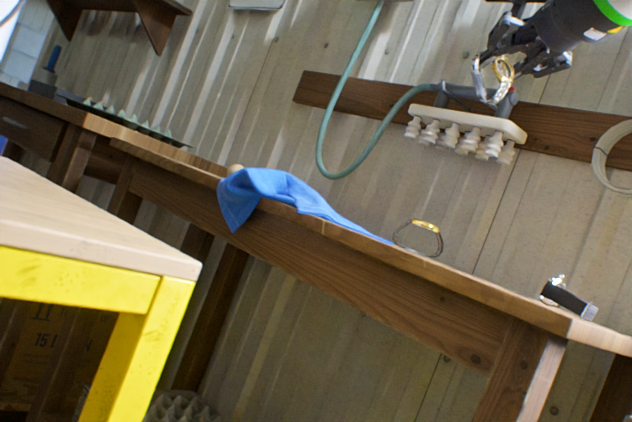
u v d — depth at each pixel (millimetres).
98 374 517
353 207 1512
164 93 2235
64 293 439
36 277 421
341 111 1572
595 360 1053
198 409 1471
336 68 1681
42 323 1689
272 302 1590
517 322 711
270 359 1570
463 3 1420
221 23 2131
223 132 1959
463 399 1198
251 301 1672
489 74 1346
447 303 783
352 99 1547
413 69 1494
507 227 1227
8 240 398
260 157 1803
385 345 1349
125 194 1397
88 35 2881
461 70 1399
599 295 1079
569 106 1203
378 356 1354
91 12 2890
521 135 1158
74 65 2895
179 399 1447
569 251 1133
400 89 1449
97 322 1797
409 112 1286
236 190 1012
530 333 697
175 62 2236
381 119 1472
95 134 1493
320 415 1419
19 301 1478
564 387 1079
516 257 1199
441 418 1214
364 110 1510
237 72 1991
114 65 2569
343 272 910
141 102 2364
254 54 1954
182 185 1253
